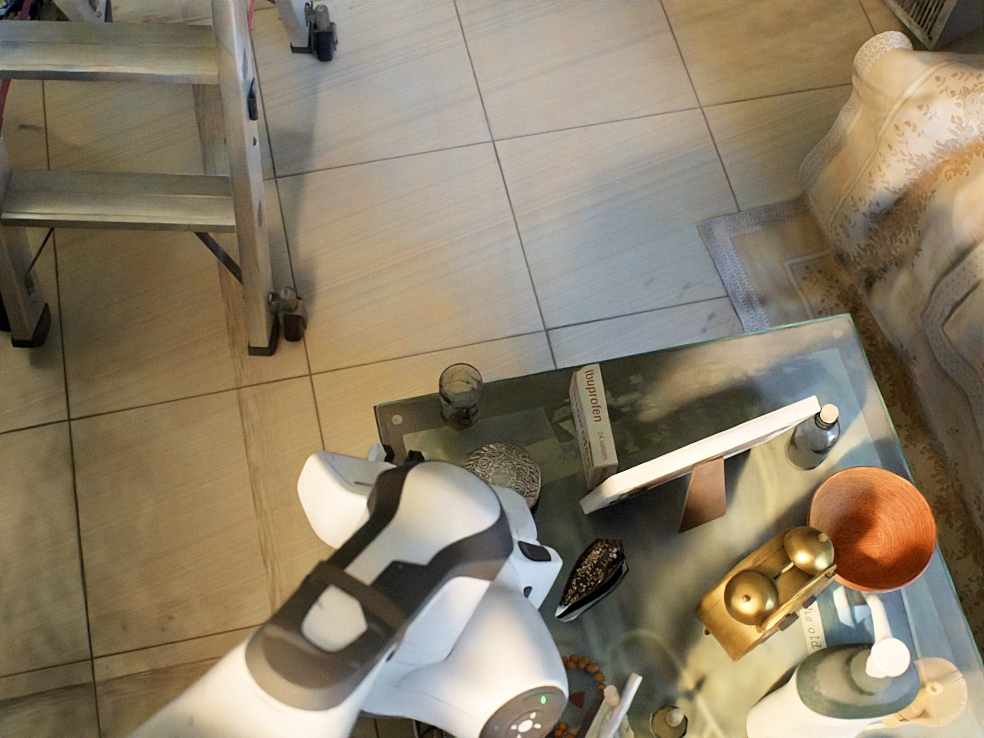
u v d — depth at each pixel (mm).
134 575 1951
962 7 2361
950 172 1872
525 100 2382
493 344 2152
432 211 2265
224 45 1686
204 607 1933
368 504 813
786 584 1048
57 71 1718
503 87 2394
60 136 2310
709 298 2208
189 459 2039
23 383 2087
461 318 2172
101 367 2106
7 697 1860
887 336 2117
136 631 1912
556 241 2246
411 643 811
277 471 2036
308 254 2217
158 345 2128
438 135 2339
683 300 2203
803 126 2380
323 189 2278
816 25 2494
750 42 2467
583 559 1143
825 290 2217
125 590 1940
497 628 864
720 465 1128
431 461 835
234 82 1725
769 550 1060
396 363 2130
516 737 848
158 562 1962
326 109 2357
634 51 2445
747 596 1021
